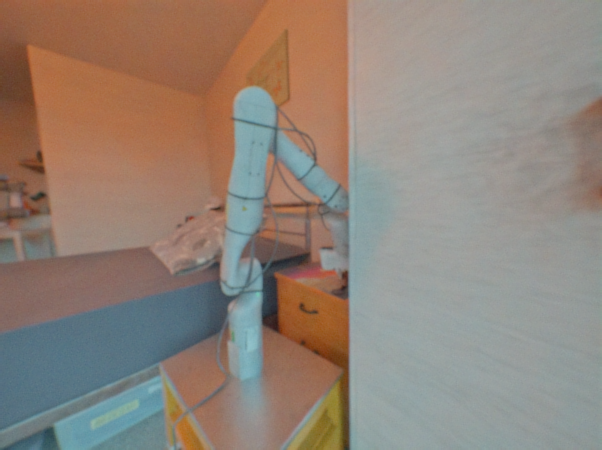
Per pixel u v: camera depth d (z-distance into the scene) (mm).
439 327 358
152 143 2513
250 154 433
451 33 313
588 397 243
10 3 1510
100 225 2256
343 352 659
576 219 239
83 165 2150
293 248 1157
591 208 231
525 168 266
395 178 396
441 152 335
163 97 2560
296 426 443
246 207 472
